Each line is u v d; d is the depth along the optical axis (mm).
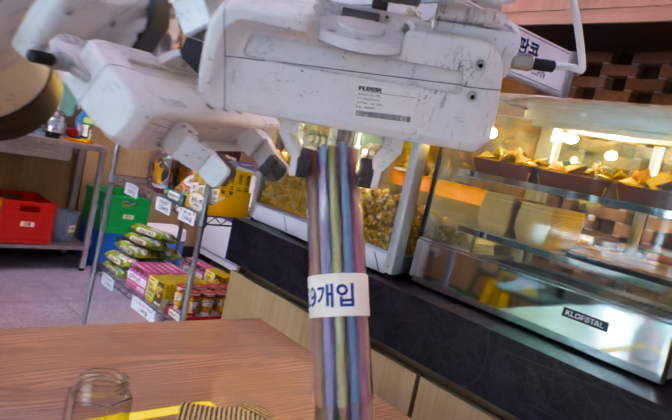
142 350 1174
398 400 1454
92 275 2549
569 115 1640
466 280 1438
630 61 3426
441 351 1351
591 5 2777
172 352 1193
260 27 387
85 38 453
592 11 2767
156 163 2289
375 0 468
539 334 1320
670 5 2549
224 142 520
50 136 3944
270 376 1176
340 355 427
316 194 459
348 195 453
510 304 1350
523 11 3020
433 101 411
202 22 430
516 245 1503
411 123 418
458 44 393
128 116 391
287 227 1874
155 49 513
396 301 1457
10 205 3844
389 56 397
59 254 4509
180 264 4929
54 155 3922
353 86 408
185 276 2311
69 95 4230
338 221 447
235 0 383
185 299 1991
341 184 454
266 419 994
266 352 1295
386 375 1487
